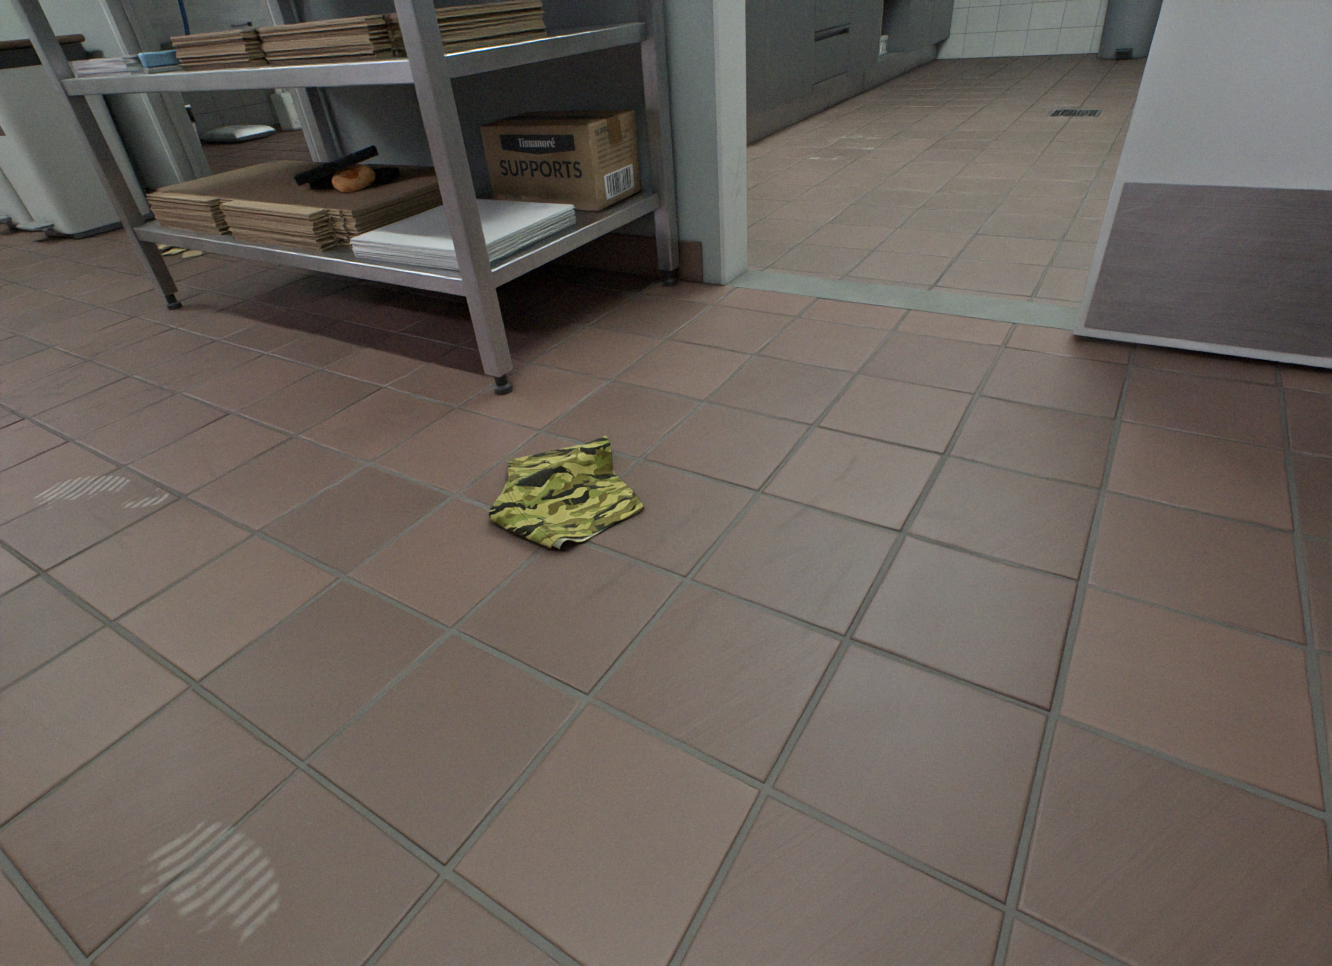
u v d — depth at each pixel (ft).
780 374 4.311
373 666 2.657
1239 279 3.738
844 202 7.345
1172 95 3.506
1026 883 1.841
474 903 1.922
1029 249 5.734
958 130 9.898
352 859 2.049
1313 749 2.074
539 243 4.499
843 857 1.938
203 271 7.297
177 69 4.810
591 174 4.882
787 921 1.819
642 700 2.424
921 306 4.966
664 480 3.492
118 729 2.512
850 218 6.869
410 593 2.970
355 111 6.870
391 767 2.290
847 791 2.092
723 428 3.848
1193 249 3.777
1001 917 1.783
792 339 4.709
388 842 2.082
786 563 2.925
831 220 6.884
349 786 2.246
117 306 6.578
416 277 4.248
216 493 3.753
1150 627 2.492
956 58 16.863
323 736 2.414
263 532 3.425
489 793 2.185
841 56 11.771
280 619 2.909
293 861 2.059
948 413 3.773
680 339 4.863
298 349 5.318
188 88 4.491
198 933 1.917
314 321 5.793
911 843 1.952
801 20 10.266
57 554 3.419
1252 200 3.547
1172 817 1.949
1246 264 3.690
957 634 2.537
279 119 16.418
